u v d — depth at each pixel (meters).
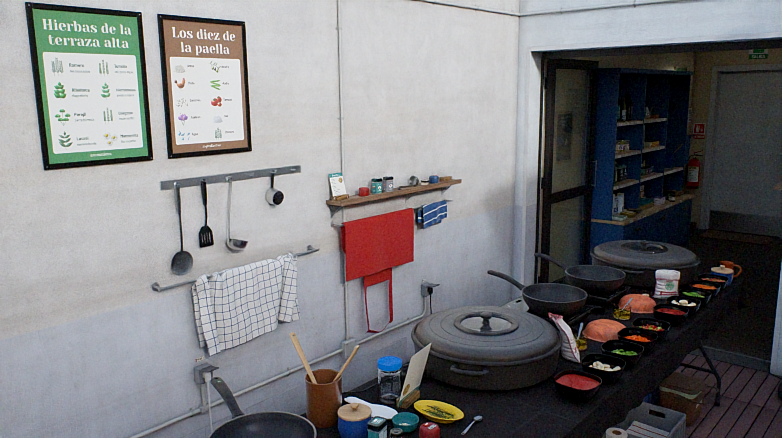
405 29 4.095
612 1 4.604
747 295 3.801
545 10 4.944
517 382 2.378
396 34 4.037
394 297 4.325
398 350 4.420
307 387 2.161
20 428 2.611
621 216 6.212
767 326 5.124
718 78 8.319
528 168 5.265
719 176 8.521
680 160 7.685
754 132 8.177
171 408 3.130
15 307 2.544
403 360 4.476
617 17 4.598
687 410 3.590
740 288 3.760
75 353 2.745
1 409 2.549
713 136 8.453
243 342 3.301
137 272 2.914
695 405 3.598
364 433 2.072
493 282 5.271
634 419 3.636
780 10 3.951
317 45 3.560
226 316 3.205
